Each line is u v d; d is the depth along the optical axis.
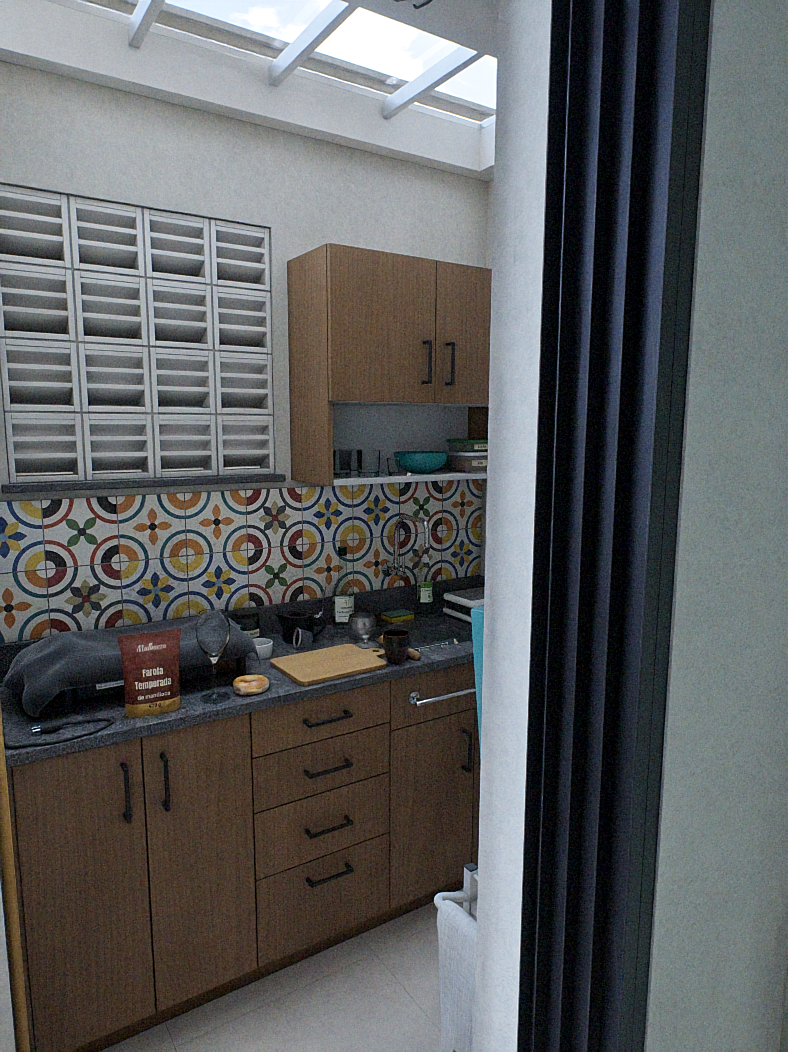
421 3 1.446
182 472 2.231
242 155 2.196
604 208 0.476
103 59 1.894
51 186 1.925
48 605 2.049
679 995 0.546
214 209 2.171
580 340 0.509
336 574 2.562
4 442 1.942
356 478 2.267
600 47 0.475
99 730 1.663
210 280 2.207
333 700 2.011
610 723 0.506
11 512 1.964
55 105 1.906
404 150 2.426
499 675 0.640
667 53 0.434
